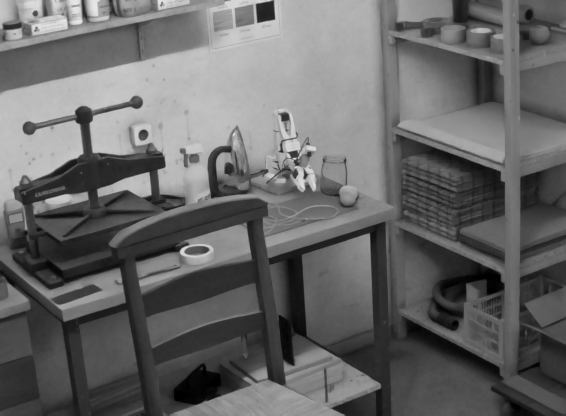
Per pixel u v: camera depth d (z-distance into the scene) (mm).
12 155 4109
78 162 3888
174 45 4335
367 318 5142
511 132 4305
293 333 4742
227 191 4417
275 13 4523
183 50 4359
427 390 4792
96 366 4496
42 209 4221
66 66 4134
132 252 2791
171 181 4470
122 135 4316
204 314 4696
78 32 3870
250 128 4594
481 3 4786
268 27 4523
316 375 4447
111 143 4301
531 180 4920
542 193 5025
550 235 4624
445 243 4771
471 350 4789
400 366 4987
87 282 3818
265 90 4587
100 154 3949
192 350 2942
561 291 4689
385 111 4915
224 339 2983
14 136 4096
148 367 2852
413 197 4931
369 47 4793
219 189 4397
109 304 3727
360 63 4789
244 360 4497
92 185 3898
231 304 4751
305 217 4190
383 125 4928
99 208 3944
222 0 4120
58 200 4139
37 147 4152
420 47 4929
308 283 4927
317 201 4320
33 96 4096
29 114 4105
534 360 4734
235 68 4493
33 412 3811
